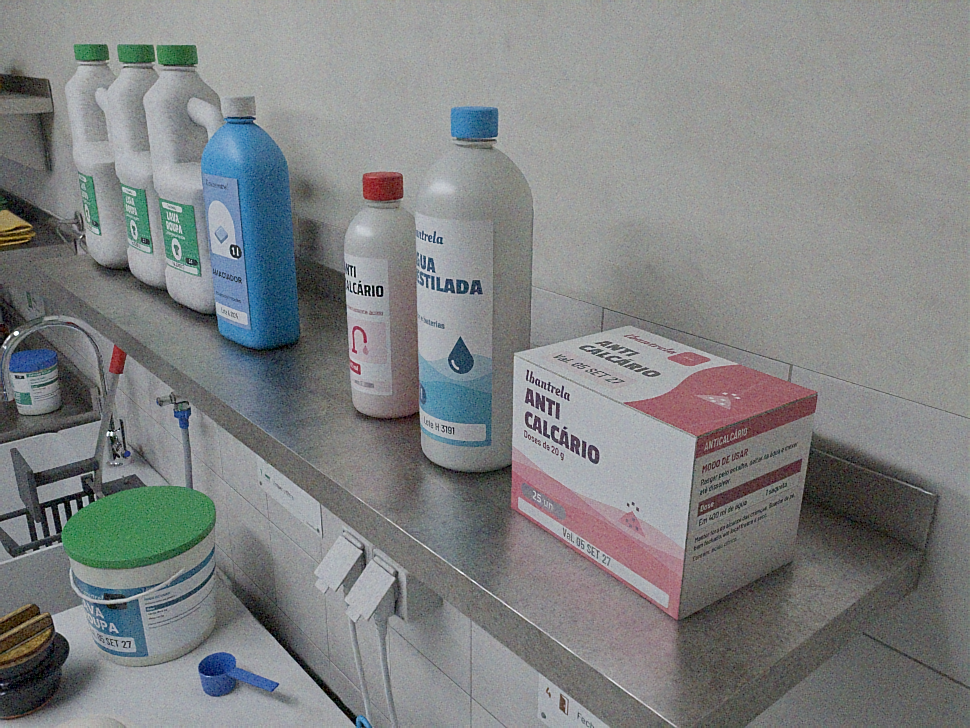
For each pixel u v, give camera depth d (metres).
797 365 0.601
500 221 0.581
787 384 0.512
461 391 0.620
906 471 0.557
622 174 0.685
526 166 0.769
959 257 0.503
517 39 0.742
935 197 0.506
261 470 1.410
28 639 1.224
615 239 0.706
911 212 0.518
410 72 0.870
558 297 0.774
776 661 0.452
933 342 0.525
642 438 0.477
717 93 0.603
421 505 0.603
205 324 0.989
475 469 0.643
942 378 0.526
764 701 0.456
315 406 0.767
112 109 1.084
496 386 0.622
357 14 0.919
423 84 0.857
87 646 1.370
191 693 1.273
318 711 1.239
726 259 0.627
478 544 0.557
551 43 0.713
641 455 0.481
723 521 0.481
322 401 0.778
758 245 0.604
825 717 0.649
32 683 1.197
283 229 0.875
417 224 0.606
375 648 1.230
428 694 1.135
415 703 1.170
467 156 0.583
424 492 0.621
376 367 0.719
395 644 1.178
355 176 0.993
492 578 0.521
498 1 0.750
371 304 0.701
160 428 1.800
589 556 0.538
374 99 0.929
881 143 0.523
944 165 0.498
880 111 0.519
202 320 1.003
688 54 0.614
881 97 0.517
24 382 2.059
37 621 1.233
